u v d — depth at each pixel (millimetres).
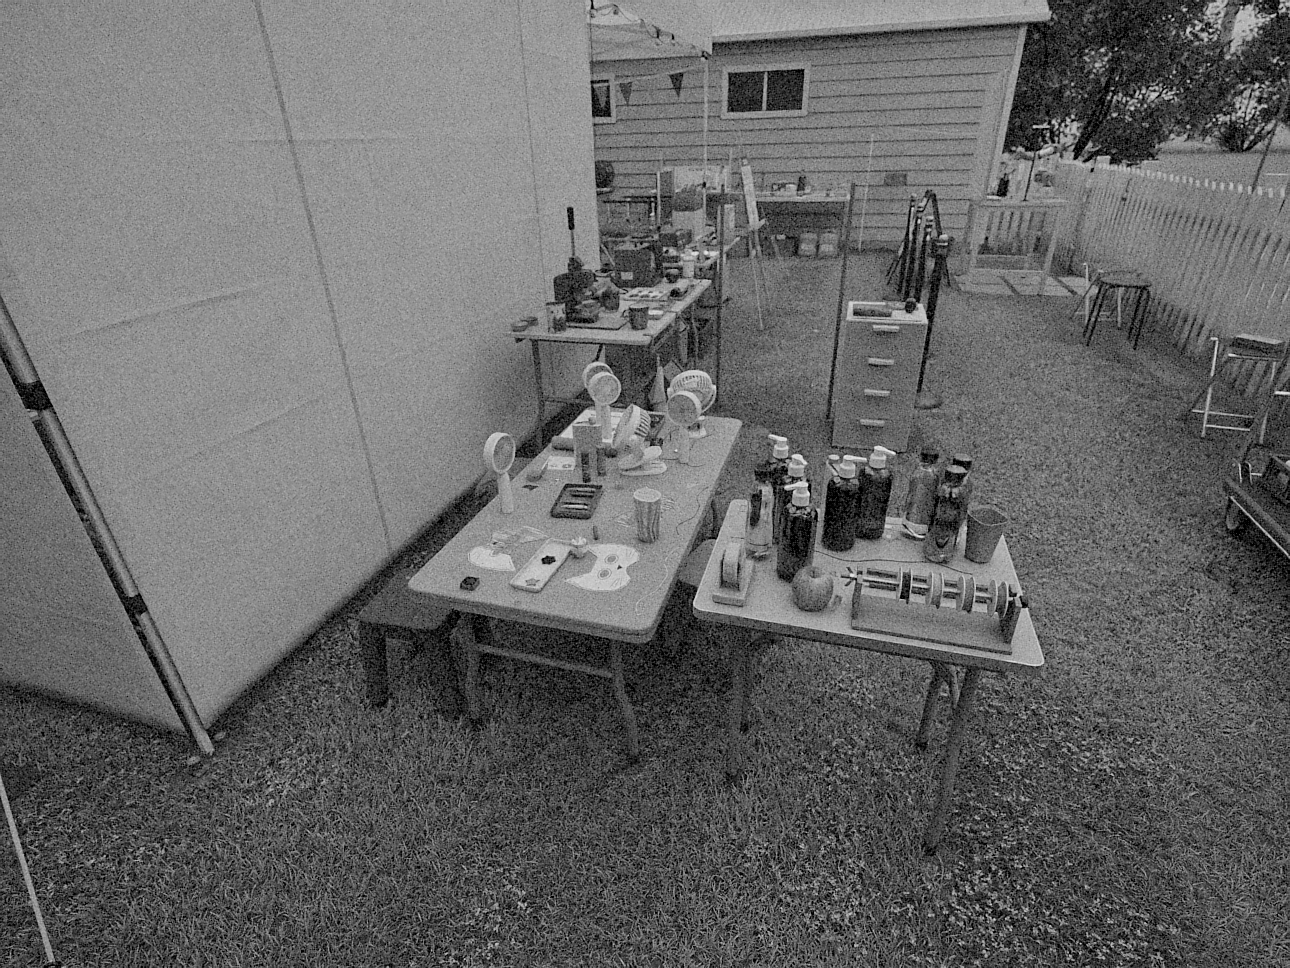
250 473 1720
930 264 7710
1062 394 3851
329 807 1581
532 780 1614
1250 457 3112
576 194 3479
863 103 7928
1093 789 1574
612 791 1590
